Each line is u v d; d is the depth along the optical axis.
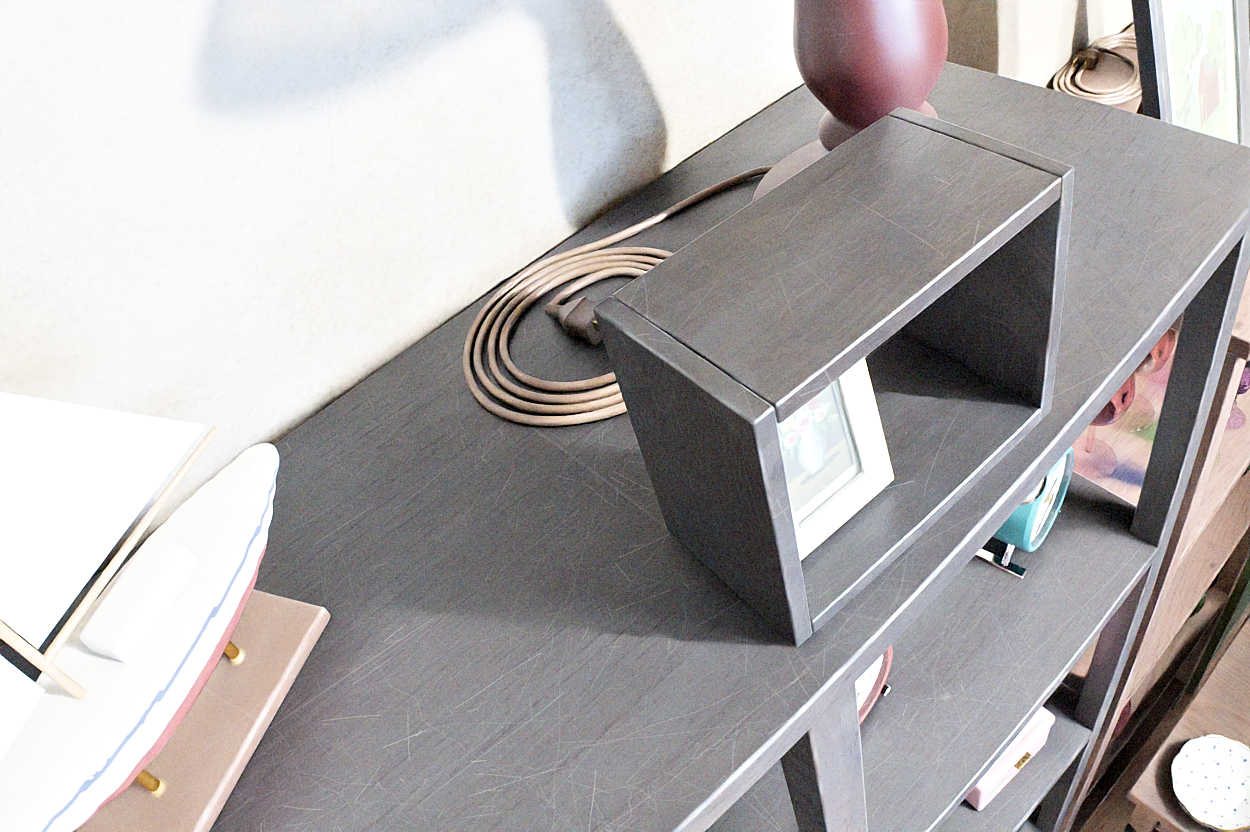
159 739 0.322
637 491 0.421
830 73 0.432
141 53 0.392
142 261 0.436
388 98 0.484
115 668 0.326
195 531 0.375
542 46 0.530
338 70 0.459
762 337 0.281
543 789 0.327
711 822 0.318
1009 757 0.905
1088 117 0.548
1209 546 1.163
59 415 0.302
